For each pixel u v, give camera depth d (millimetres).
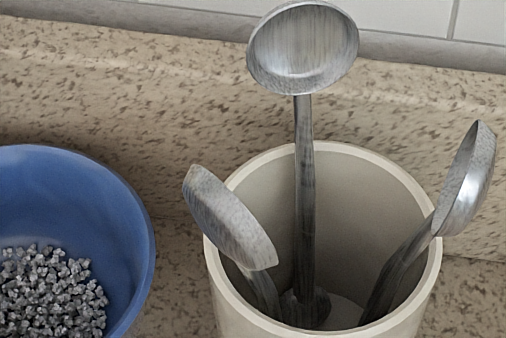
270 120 406
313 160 372
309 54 357
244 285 412
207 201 296
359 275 422
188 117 411
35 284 431
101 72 399
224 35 426
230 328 359
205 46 401
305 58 357
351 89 391
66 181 421
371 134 404
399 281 364
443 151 406
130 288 415
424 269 359
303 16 347
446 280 449
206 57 398
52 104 416
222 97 400
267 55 352
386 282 363
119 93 406
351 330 339
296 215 387
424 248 344
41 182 423
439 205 332
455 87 393
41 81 407
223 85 395
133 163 436
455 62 420
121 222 413
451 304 443
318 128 406
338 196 397
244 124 409
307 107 360
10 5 429
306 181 374
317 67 359
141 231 394
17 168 419
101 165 410
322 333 338
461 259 455
